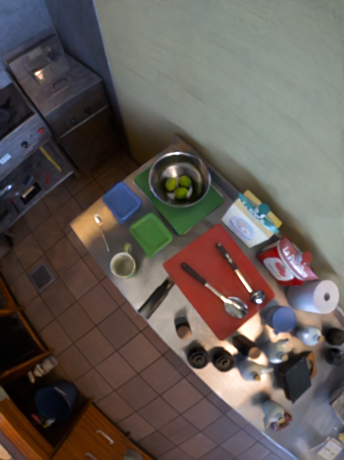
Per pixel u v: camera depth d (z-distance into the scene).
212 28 0.427
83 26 0.841
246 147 0.686
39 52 1.090
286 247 0.692
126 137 1.659
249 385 0.737
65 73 1.164
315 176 0.521
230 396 0.726
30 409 1.343
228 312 0.800
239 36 0.395
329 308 0.633
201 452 1.250
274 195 0.734
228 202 0.958
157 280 0.869
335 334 0.714
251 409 0.702
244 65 0.454
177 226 0.899
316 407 0.675
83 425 1.022
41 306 1.626
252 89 0.494
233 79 0.517
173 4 0.434
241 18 0.350
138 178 0.961
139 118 1.204
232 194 0.926
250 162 0.724
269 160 0.638
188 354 0.744
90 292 1.665
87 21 0.781
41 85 1.110
